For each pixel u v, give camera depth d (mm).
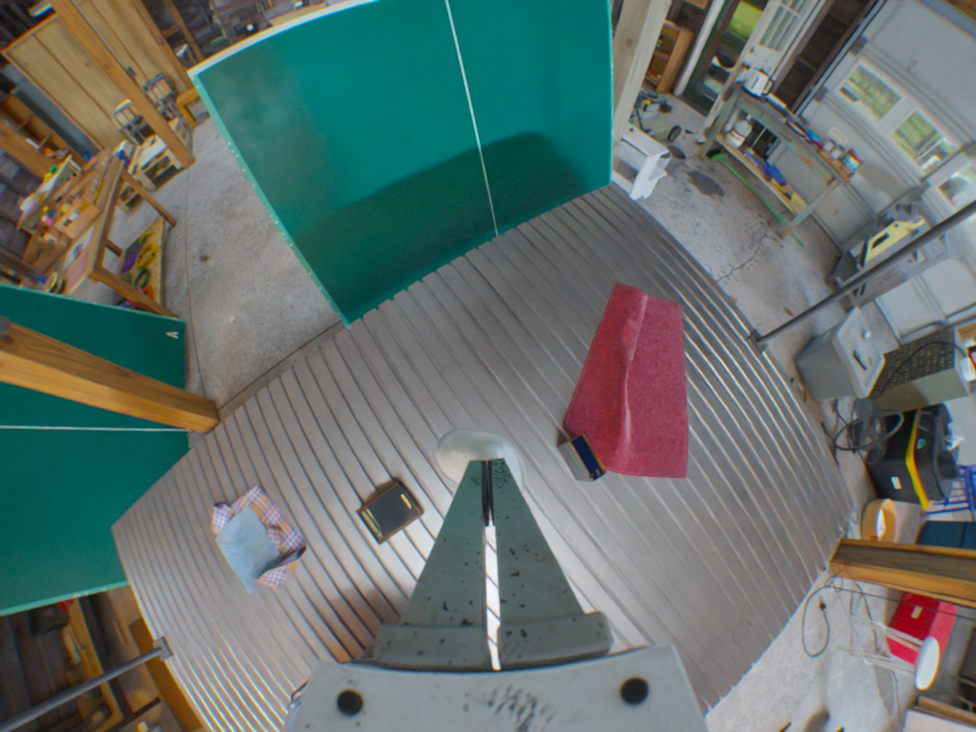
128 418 964
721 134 2012
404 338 655
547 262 725
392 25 555
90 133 1909
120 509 766
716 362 662
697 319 696
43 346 427
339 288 1087
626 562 526
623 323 662
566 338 665
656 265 739
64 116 1464
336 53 546
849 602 1050
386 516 519
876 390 1404
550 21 722
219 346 1508
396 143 844
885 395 1323
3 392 423
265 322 1561
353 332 656
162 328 1298
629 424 604
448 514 118
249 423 584
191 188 2012
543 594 80
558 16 714
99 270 885
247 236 1769
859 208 1623
